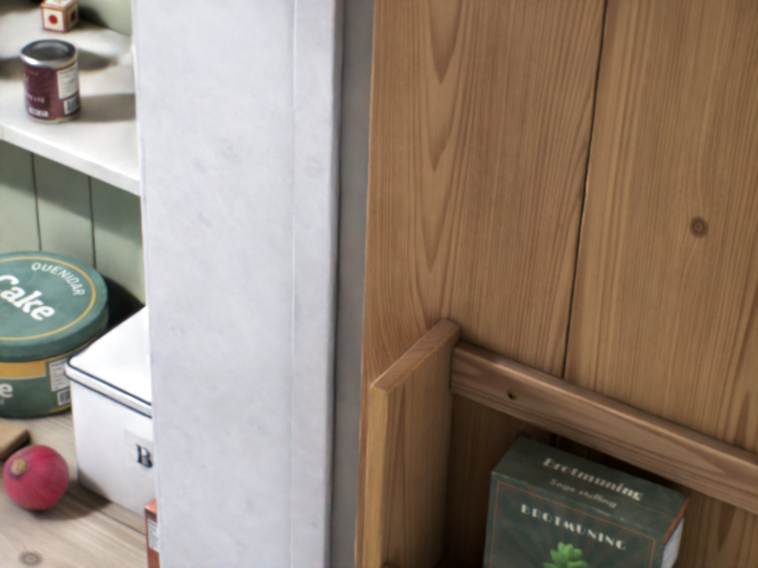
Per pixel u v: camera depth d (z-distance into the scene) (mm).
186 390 1403
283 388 1334
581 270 1061
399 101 1074
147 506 1873
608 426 1092
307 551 1391
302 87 1162
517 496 1091
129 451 2042
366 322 1180
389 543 1153
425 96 1062
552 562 1105
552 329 1095
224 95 1224
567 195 1040
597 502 1071
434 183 1090
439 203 1096
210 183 1274
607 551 1078
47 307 2243
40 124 1933
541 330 1101
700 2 932
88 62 2057
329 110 1158
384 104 1082
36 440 2205
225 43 1201
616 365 1081
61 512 2097
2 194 2408
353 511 1355
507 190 1062
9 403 2223
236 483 1423
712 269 1009
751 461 1049
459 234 1099
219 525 1462
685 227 1005
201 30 1208
